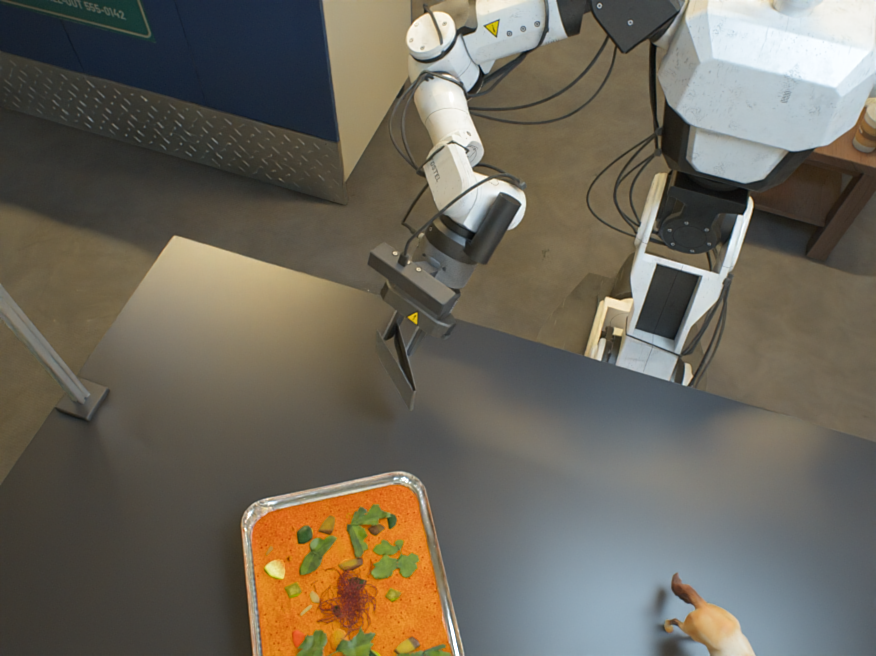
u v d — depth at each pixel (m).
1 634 0.982
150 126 2.419
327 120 2.122
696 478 1.137
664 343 1.375
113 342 1.234
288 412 1.175
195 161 2.492
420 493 1.057
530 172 2.518
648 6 0.980
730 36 0.940
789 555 1.076
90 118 2.495
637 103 2.730
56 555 1.041
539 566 1.056
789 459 1.159
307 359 1.229
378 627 0.962
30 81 2.439
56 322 2.131
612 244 2.357
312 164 2.299
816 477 1.143
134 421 1.157
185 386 1.194
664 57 1.038
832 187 2.334
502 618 1.016
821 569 1.066
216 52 2.050
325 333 1.258
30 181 2.424
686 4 0.992
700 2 0.958
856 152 2.021
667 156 1.164
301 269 2.263
